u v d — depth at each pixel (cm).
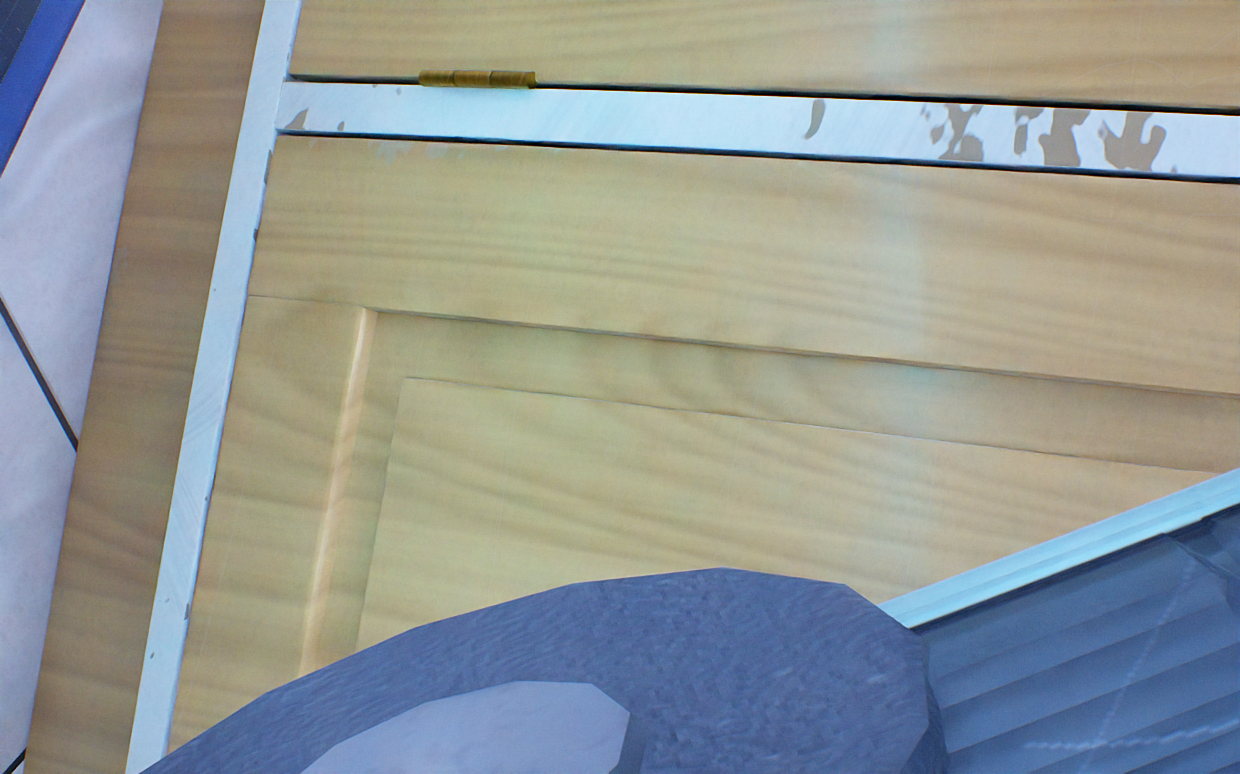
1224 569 5.9
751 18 90.2
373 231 98.6
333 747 6.2
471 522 93.9
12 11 73.3
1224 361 78.1
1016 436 82.7
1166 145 80.5
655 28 92.5
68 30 75.2
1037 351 81.8
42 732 109.2
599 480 91.0
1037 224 82.5
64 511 110.4
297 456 99.0
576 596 6.7
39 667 110.0
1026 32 83.8
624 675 6.2
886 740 5.5
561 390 93.3
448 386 95.5
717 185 89.9
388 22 99.9
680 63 91.6
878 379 85.9
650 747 5.8
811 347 86.7
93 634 108.3
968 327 83.4
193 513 101.8
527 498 92.7
